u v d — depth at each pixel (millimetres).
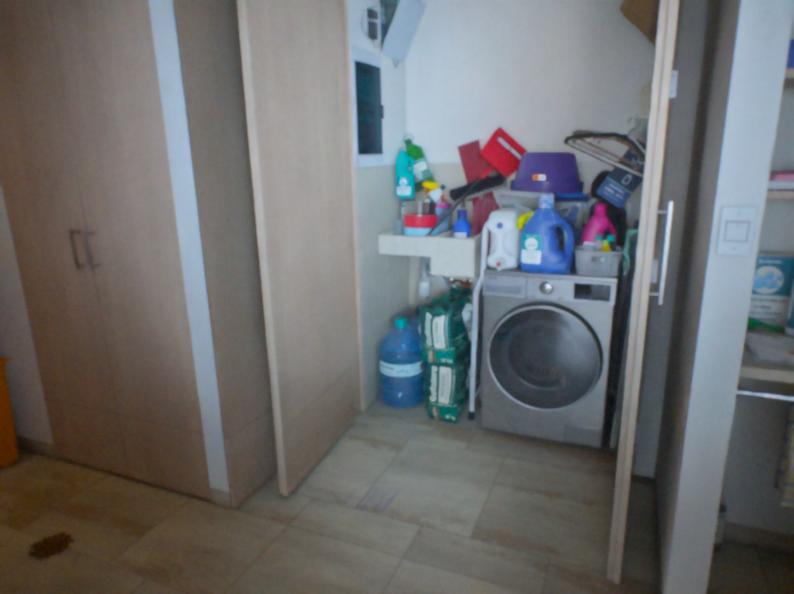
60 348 2411
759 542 1959
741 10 1194
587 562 1905
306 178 2266
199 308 2030
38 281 2356
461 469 2479
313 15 2232
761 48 1197
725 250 1313
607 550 1961
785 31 1174
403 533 2069
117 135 1979
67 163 2112
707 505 1486
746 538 1973
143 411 2299
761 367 1362
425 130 3241
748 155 1254
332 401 2651
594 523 2104
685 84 1984
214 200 1969
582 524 2099
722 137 1289
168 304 2088
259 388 2310
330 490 2343
